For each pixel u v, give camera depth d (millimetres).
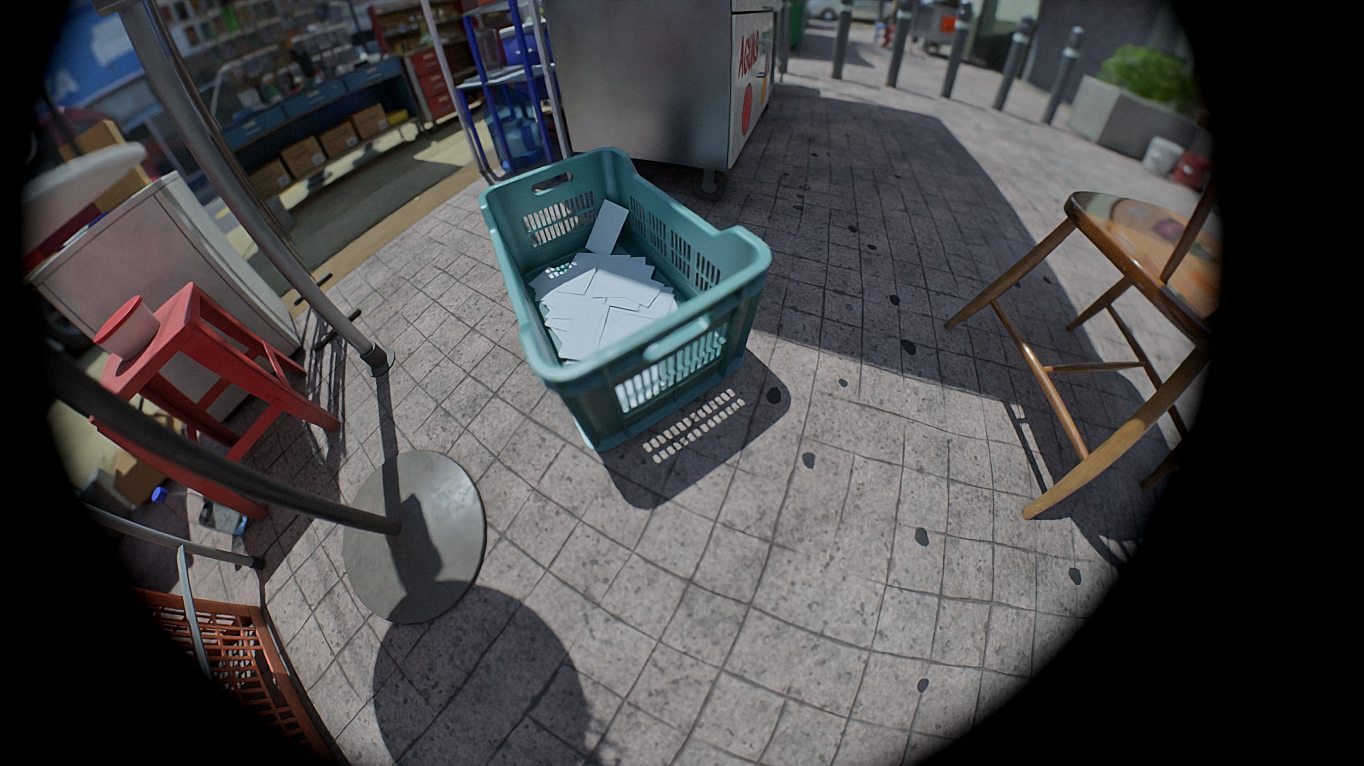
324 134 1859
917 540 306
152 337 287
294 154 1701
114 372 216
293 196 2169
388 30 2279
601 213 956
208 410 504
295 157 1712
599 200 948
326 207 1749
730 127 882
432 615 304
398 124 2355
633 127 1053
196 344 328
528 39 1436
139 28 171
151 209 369
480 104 3332
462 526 426
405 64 2224
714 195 1140
